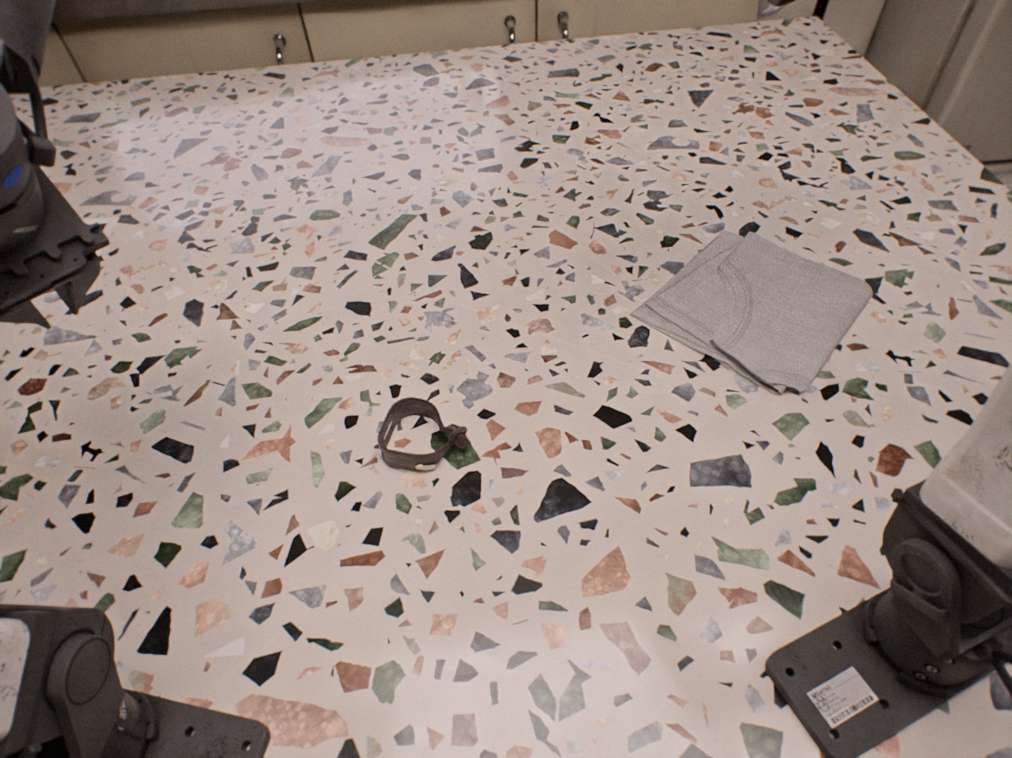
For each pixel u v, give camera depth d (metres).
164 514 0.519
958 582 0.329
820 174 0.792
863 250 0.695
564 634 0.444
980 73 1.172
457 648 0.441
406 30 1.187
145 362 0.631
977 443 0.304
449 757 0.398
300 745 0.406
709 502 0.505
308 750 0.404
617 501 0.509
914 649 0.383
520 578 0.471
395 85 0.997
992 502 0.303
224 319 0.666
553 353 0.616
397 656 0.439
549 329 0.637
